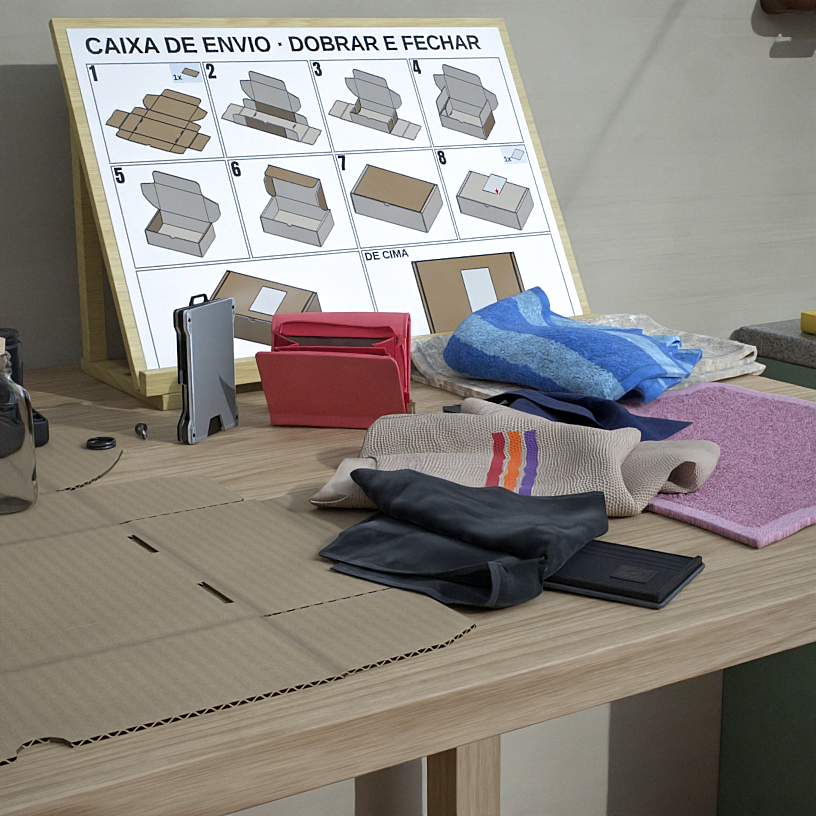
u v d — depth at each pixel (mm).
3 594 773
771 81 1725
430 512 833
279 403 1102
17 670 680
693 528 878
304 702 652
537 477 926
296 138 1301
